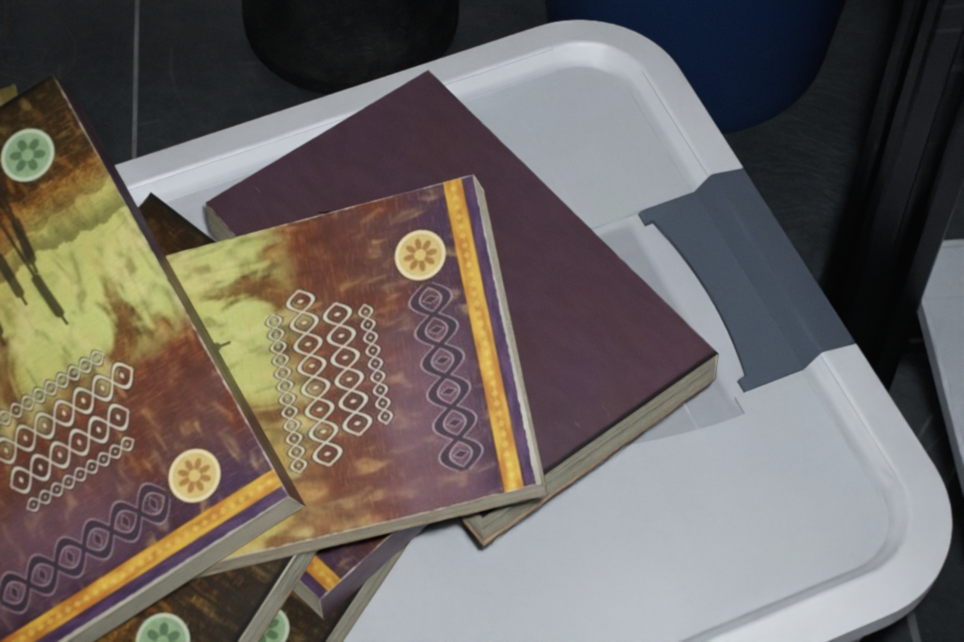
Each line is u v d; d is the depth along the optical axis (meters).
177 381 0.599
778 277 0.756
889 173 0.706
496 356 0.598
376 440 0.600
